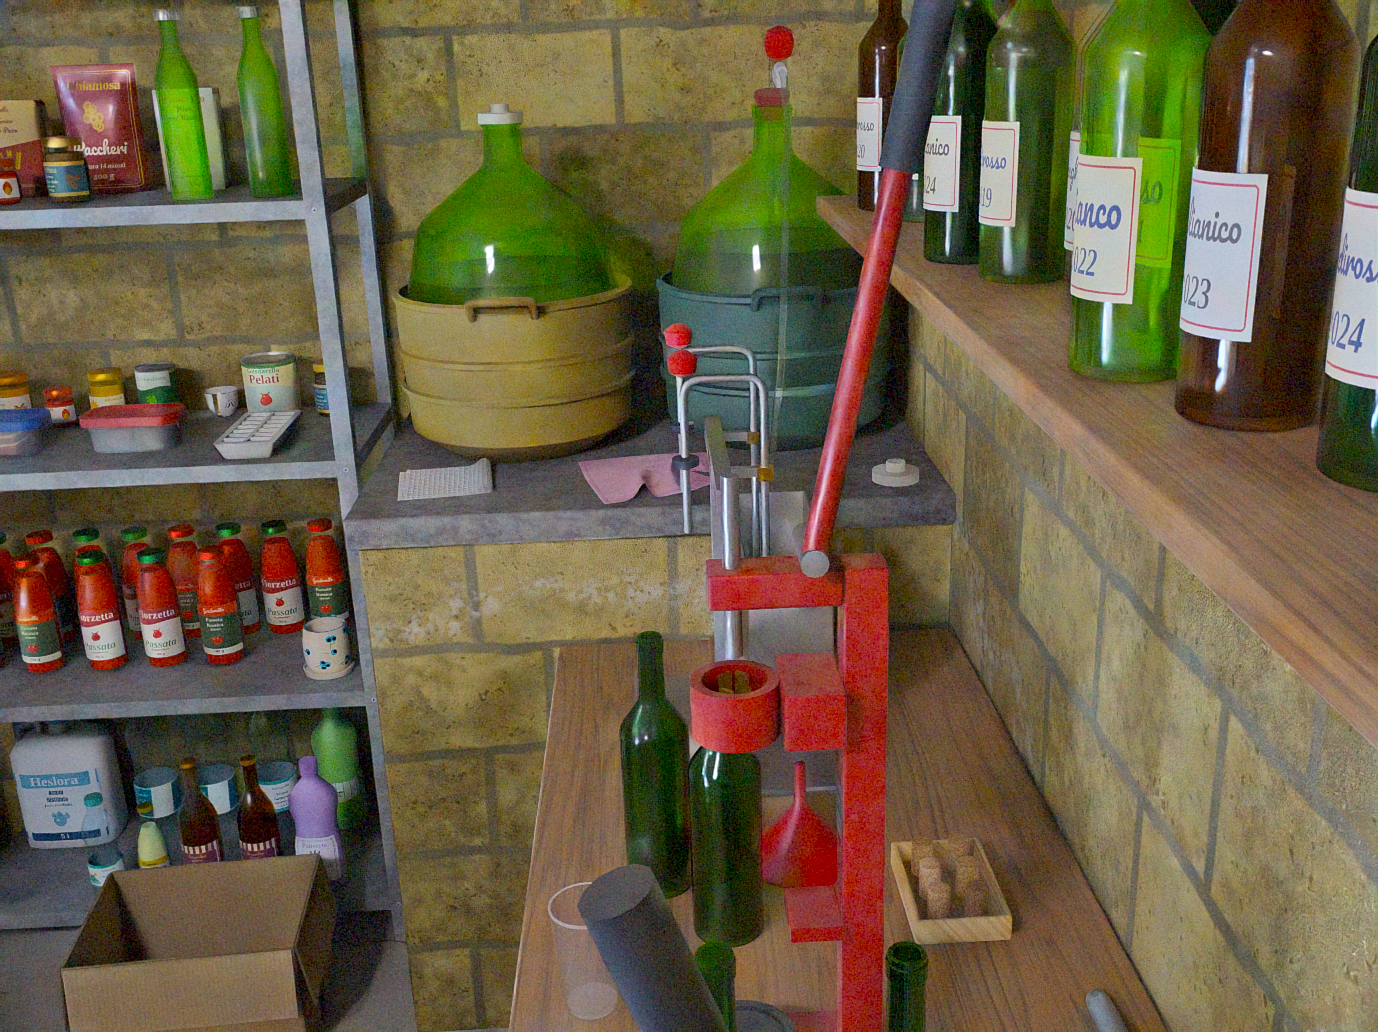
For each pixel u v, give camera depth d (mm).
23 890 2668
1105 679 1422
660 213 2615
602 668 2053
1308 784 980
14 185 2230
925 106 915
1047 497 1606
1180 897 1238
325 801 2574
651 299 2668
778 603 1053
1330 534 583
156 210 2179
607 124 2557
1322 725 955
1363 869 907
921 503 2090
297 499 2770
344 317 2654
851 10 2510
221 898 2509
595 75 2528
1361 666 464
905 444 2347
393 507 2110
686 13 2499
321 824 2588
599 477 2218
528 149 2566
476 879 2292
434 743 2205
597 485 2178
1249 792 1080
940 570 2144
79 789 2759
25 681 2551
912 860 1510
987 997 1328
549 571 2117
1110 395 814
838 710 1063
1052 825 1611
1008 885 1501
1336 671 479
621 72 2528
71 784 2754
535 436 2243
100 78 2348
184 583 2663
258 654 2634
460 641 2149
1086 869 1516
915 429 2402
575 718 1904
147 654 2581
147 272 2610
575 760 1792
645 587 2132
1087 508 1458
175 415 2400
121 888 2479
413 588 2117
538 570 2116
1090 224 824
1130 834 1365
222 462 2337
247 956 2234
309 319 2652
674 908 1480
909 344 2424
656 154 2579
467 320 2175
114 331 2644
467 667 2164
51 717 2459
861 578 1052
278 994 2250
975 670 2017
